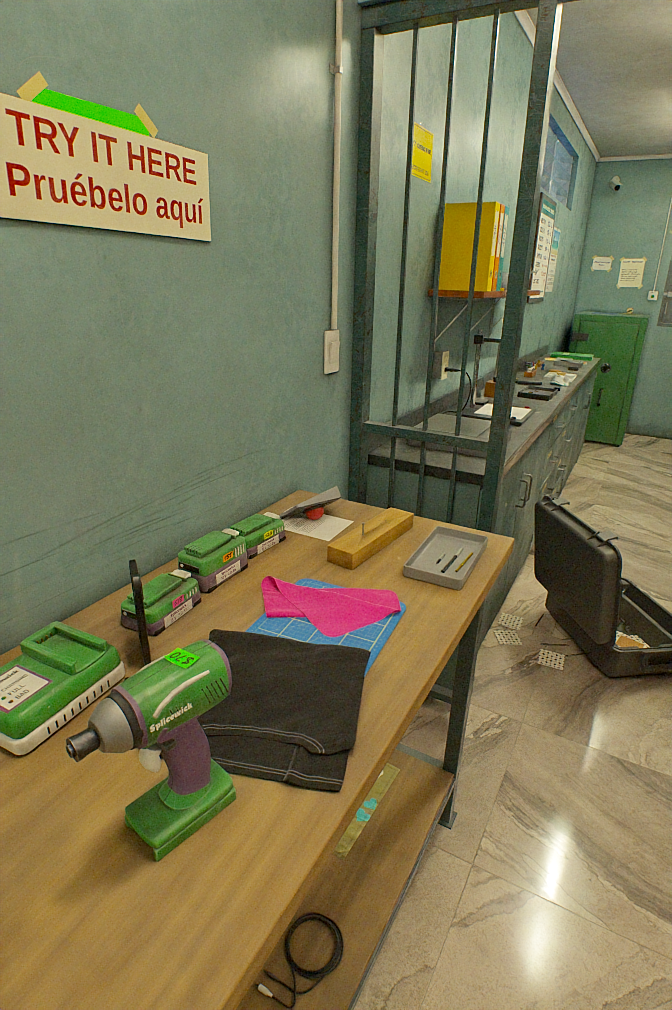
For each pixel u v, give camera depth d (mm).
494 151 2453
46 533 883
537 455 2498
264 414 1337
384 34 1380
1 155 702
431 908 1351
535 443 2377
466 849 1499
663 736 1886
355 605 975
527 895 1382
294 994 999
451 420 2075
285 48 1134
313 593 1010
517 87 2568
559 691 2096
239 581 1071
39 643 774
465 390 2725
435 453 1882
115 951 472
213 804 592
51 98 745
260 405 1316
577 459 4769
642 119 3864
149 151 896
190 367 1090
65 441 880
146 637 802
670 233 5031
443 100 1871
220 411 1195
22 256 760
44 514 873
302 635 908
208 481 1207
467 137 2133
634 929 1303
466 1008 1154
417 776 1476
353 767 666
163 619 911
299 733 706
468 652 1344
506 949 1264
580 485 4248
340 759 672
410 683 809
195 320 1075
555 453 3092
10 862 543
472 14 1258
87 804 609
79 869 540
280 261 1270
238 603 999
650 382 5507
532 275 3558
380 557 1174
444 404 2479
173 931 489
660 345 5361
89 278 858
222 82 1007
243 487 1323
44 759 664
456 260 2041
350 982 1025
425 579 1077
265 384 1316
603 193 5189
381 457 1839
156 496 1080
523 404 2666
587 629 2114
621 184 4949
